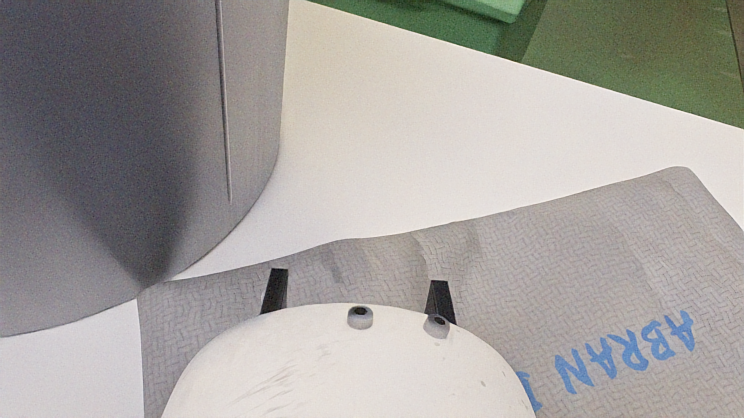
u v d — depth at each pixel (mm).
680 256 243
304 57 350
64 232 167
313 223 255
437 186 281
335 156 288
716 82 1825
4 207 148
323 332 93
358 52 360
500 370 99
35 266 172
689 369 213
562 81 363
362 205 266
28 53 120
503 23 725
